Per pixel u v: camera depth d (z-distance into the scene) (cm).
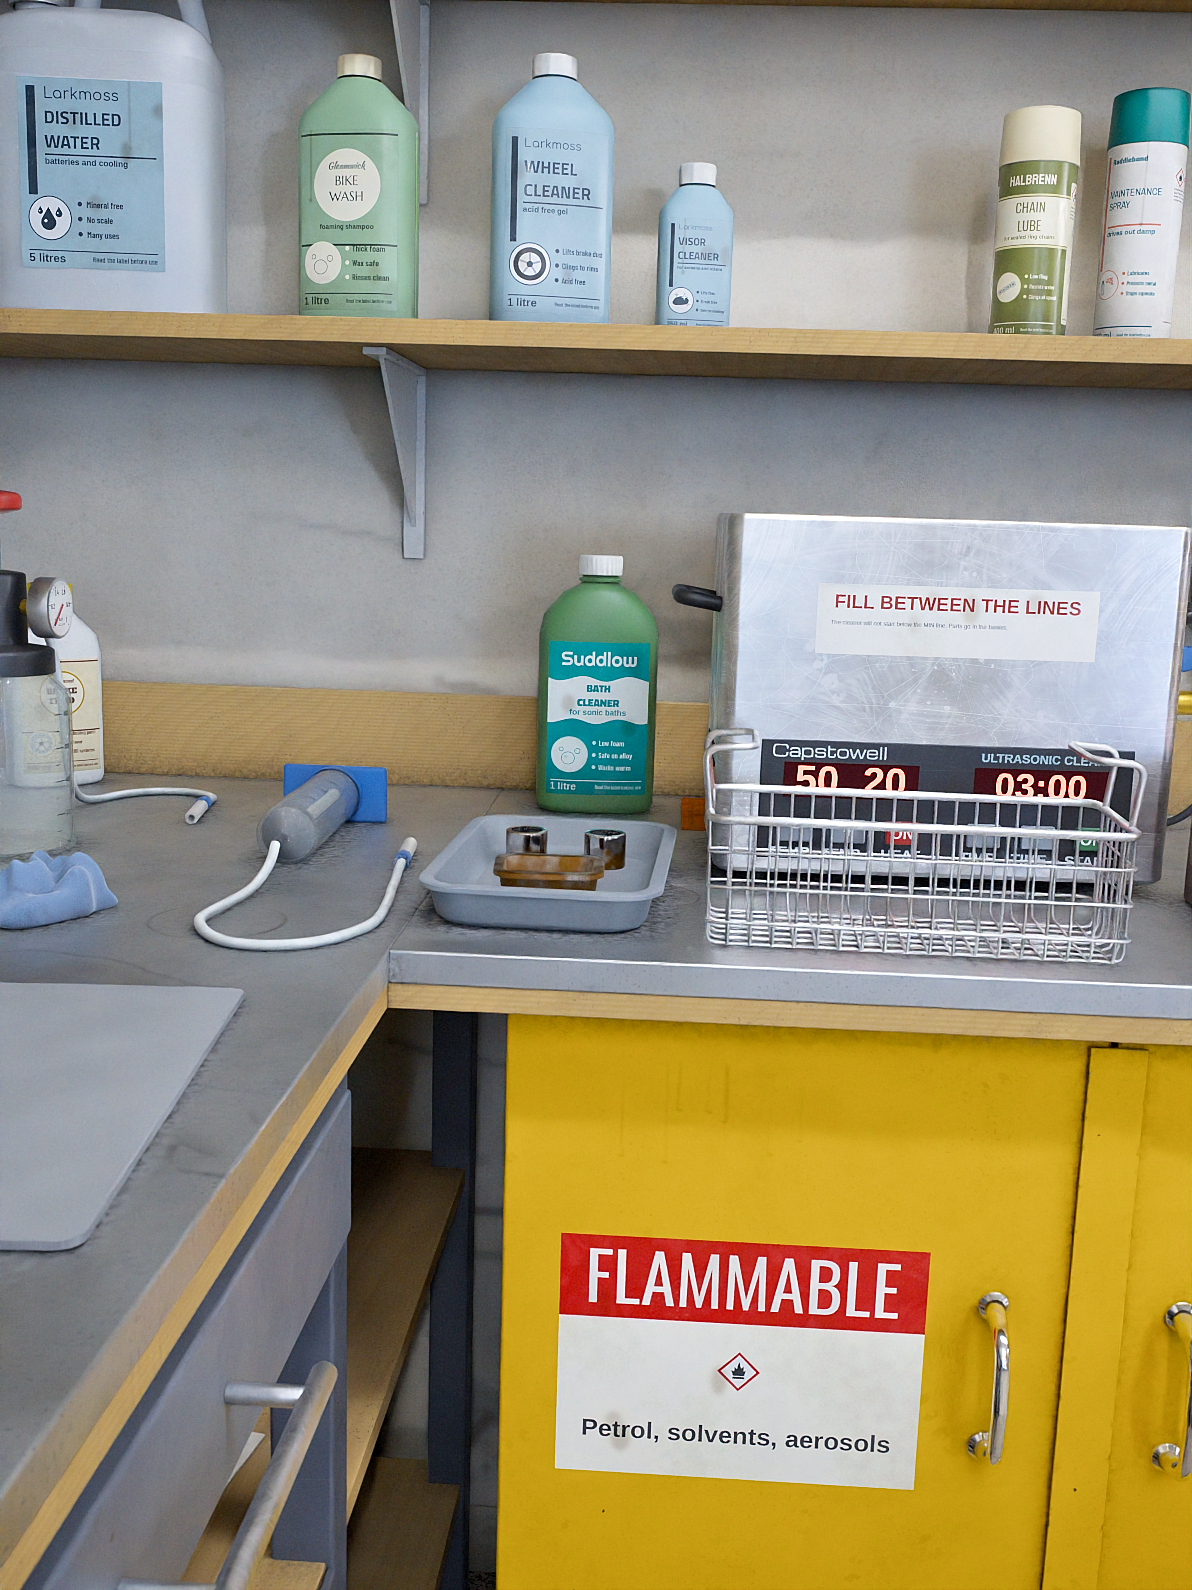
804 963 96.2
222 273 138.5
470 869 114.5
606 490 151.2
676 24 143.5
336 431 151.6
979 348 125.1
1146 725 112.7
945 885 118.2
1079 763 113.1
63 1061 74.0
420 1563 150.2
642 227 146.7
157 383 151.7
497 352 132.1
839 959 97.3
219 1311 66.0
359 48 145.3
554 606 140.0
